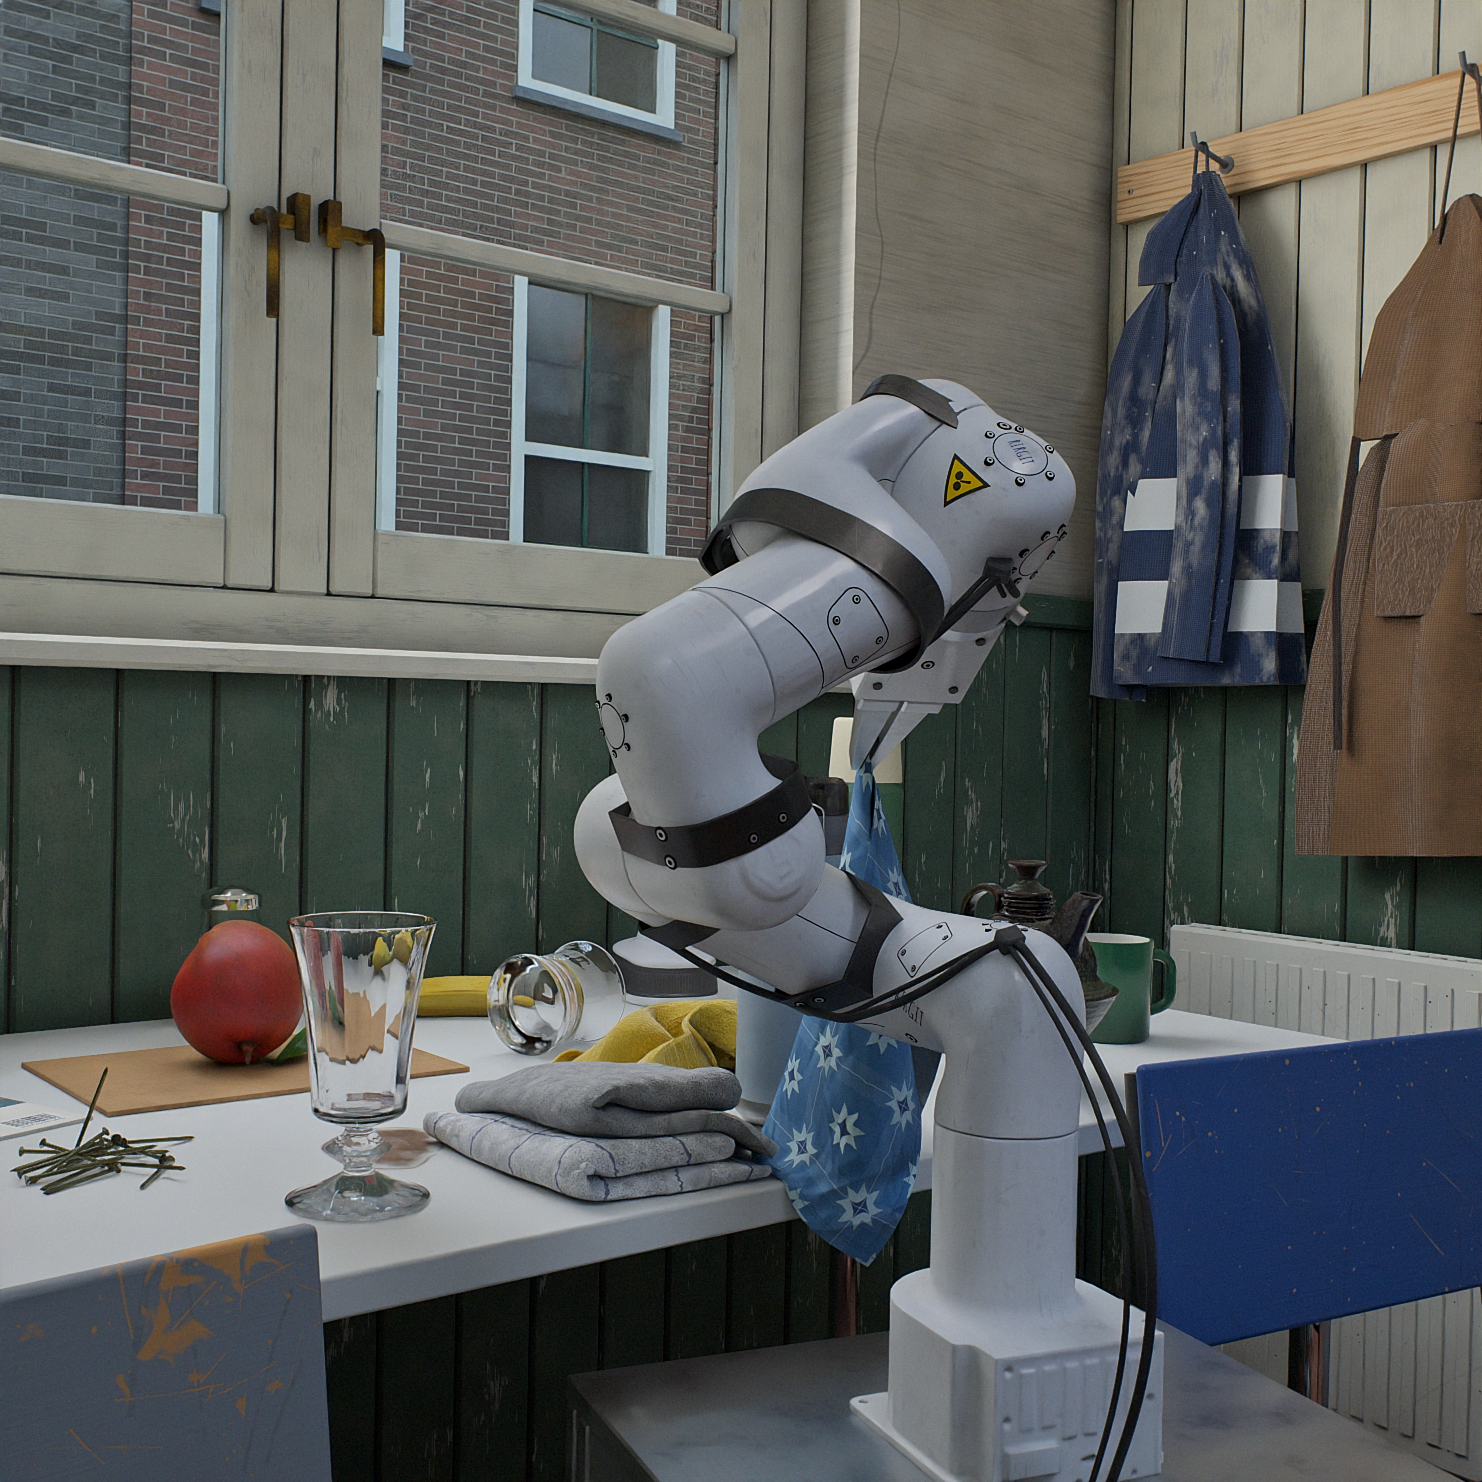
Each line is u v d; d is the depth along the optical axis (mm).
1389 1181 1321
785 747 2165
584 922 1982
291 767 1753
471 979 1696
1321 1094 1296
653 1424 966
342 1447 1808
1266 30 2323
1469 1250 1357
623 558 2124
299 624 1860
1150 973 1631
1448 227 2038
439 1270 952
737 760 825
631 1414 979
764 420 2262
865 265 2228
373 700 1808
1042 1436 885
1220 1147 1240
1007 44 2383
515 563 2028
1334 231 2241
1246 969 2235
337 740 1783
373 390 1907
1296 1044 1636
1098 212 2512
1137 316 2355
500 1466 1930
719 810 820
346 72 1877
